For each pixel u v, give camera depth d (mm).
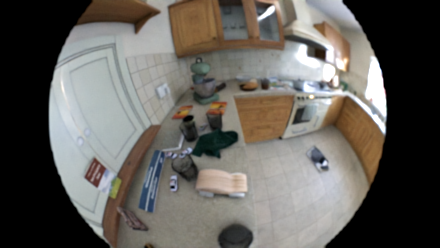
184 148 483
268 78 1013
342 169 458
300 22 564
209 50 983
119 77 325
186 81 1331
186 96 1135
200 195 277
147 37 475
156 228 135
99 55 153
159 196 261
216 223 182
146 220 152
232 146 458
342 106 898
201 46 937
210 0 576
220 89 1090
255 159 1260
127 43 312
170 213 206
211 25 787
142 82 512
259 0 515
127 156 352
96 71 168
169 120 736
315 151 945
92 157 136
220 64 1332
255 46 919
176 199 260
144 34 432
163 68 758
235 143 470
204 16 718
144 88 536
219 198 263
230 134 512
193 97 1060
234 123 600
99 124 213
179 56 1016
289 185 795
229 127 576
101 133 220
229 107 771
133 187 270
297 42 941
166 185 309
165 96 805
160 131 629
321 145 1041
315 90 883
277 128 1251
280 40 804
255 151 1375
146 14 266
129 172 274
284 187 801
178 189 297
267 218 550
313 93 871
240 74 1405
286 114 1109
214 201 254
